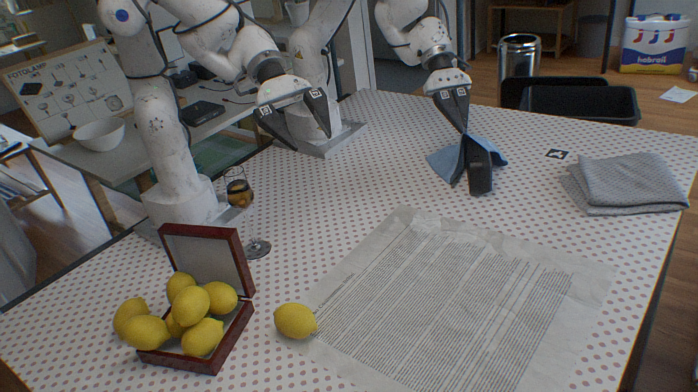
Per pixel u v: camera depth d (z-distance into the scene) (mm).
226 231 798
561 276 845
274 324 843
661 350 1731
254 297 905
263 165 1325
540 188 1066
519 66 3025
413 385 709
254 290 869
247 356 794
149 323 776
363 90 1673
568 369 696
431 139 1317
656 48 3521
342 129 1388
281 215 1115
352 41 3157
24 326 925
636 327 739
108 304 944
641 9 3946
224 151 3516
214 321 793
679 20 3420
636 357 1506
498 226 979
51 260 2693
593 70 3824
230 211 1124
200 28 916
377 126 1428
